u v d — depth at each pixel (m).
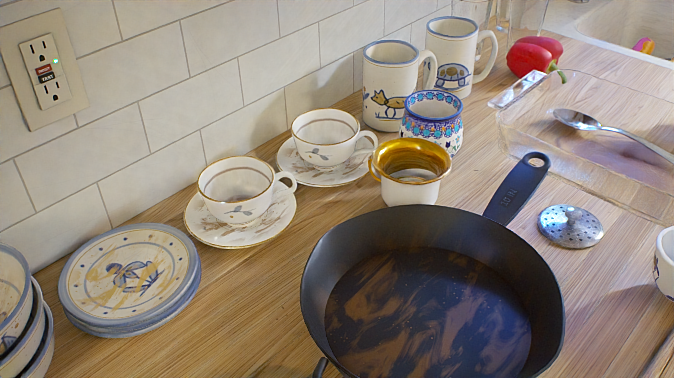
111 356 0.596
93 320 0.590
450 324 0.612
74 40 0.607
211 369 0.582
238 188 0.767
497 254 0.666
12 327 0.487
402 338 0.600
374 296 0.644
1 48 0.551
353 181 0.786
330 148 0.772
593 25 1.291
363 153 0.839
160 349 0.602
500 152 0.860
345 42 0.931
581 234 0.711
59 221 0.684
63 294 0.617
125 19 0.640
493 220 0.667
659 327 0.607
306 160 0.803
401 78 0.845
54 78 0.597
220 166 0.749
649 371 0.553
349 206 0.773
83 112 0.649
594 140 0.868
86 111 0.652
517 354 0.581
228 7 0.736
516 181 0.704
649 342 0.593
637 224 0.732
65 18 0.590
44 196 0.656
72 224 0.699
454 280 0.660
